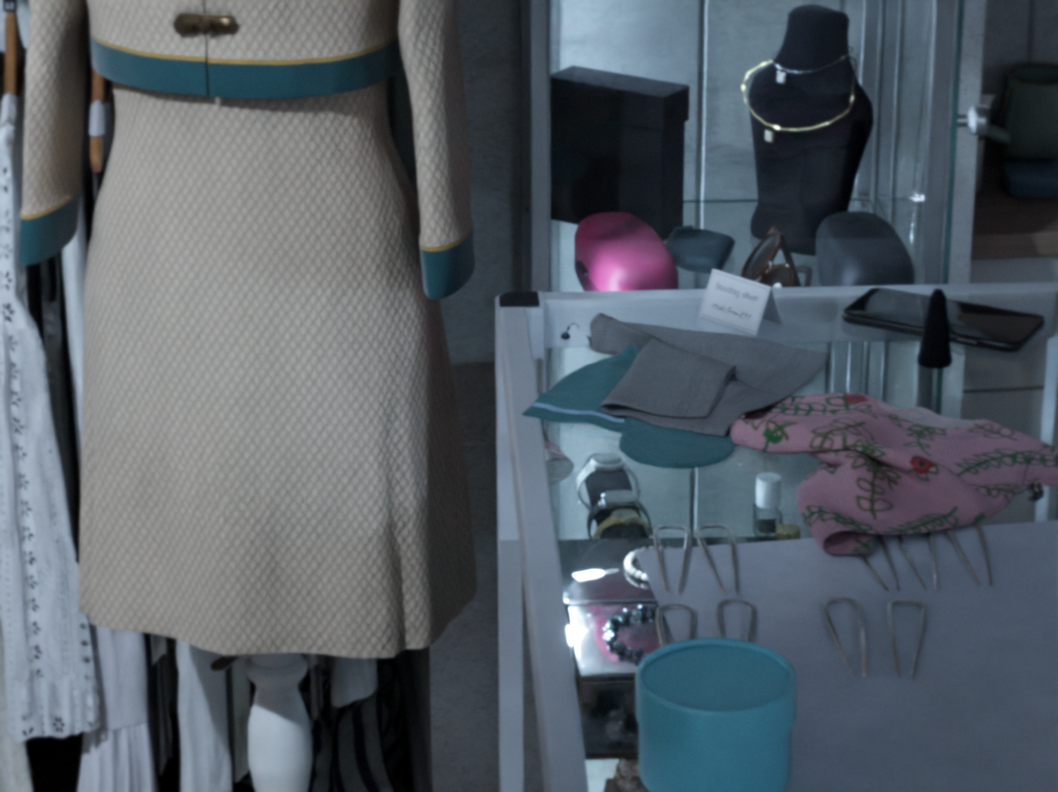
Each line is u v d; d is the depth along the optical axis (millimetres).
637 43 2718
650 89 2577
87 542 2511
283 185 2318
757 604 1748
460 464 2505
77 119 2427
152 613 2480
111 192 2384
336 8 2255
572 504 2902
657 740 1514
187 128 2316
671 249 2529
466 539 2532
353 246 2337
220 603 2425
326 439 2381
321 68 2268
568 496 2897
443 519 2479
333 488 2395
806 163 2546
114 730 2854
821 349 2864
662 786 1521
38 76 2347
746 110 2756
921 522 1850
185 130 2318
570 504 2901
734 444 1981
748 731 1494
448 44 2289
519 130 2739
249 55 2260
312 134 2309
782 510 2931
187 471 2409
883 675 1659
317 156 2316
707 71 2737
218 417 2380
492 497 2889
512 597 2352
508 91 2723
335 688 2915
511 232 2779
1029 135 3186
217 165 2320
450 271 2317
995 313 2210
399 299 2370
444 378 2459
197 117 2308
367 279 2350
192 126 2313
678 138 2597
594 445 2878
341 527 2406
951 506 1871
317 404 2371
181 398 2389
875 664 1672
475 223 2771
